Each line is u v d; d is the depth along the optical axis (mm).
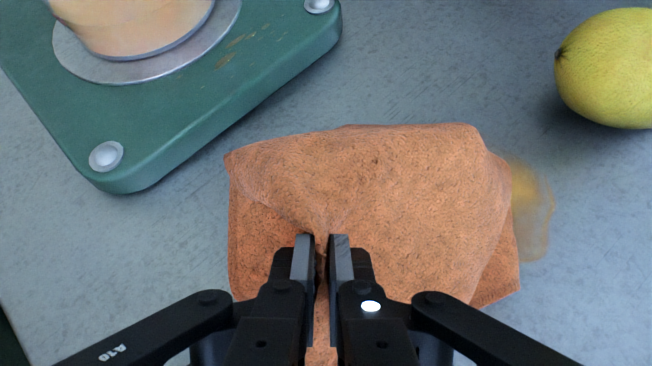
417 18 310
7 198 276
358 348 87
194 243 244
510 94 268
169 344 97
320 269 150
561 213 227
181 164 272
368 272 138
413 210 182
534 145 249
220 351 110
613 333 197
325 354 172
